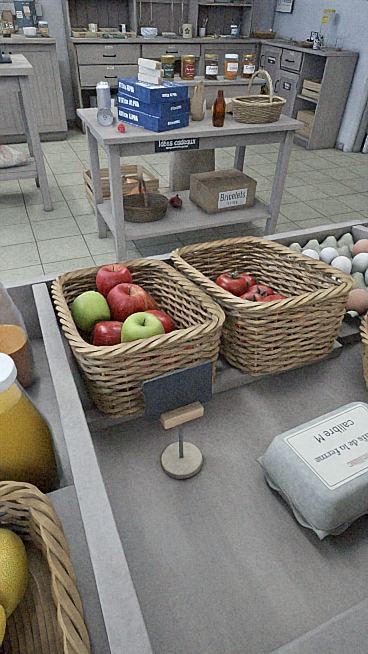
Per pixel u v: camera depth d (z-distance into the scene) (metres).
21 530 0.415
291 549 0.429
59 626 0.345
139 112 1.942
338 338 0.726
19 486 0.390
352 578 0.404
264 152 4.240
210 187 2.361
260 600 0.388
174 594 0.394
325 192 3.435
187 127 1.996
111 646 0.252
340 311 0.627
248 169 3.814
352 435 0.468
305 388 0.644
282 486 0.456
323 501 0.405
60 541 0.353
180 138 1.934
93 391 0.539
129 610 0.269
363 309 0.732
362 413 0.497
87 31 4.083
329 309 0.601
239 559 0.421
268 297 0.667
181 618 0.377
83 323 0.647
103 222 2.600
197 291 0.637
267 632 0.366
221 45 4.489
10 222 2.799
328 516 0.408
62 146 4.154
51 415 0.671
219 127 2.018
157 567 0.416
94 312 0.644
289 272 0.770
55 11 4.073
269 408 0.607
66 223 2.818
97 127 1.938
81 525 0.439
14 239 2.616
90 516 0.329
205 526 0.452
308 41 4.266
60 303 0.617
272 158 4.095
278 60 4.419
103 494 0.347
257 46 4.627
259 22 4.874
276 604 0.385
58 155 3.931
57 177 3.483
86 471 0.369
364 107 4.092
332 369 0.683
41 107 4.020
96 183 2.428
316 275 0.702
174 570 0.413
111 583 0.284
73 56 4.088
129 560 0.423
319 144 4.356
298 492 0.433
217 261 0.853
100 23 4.249
